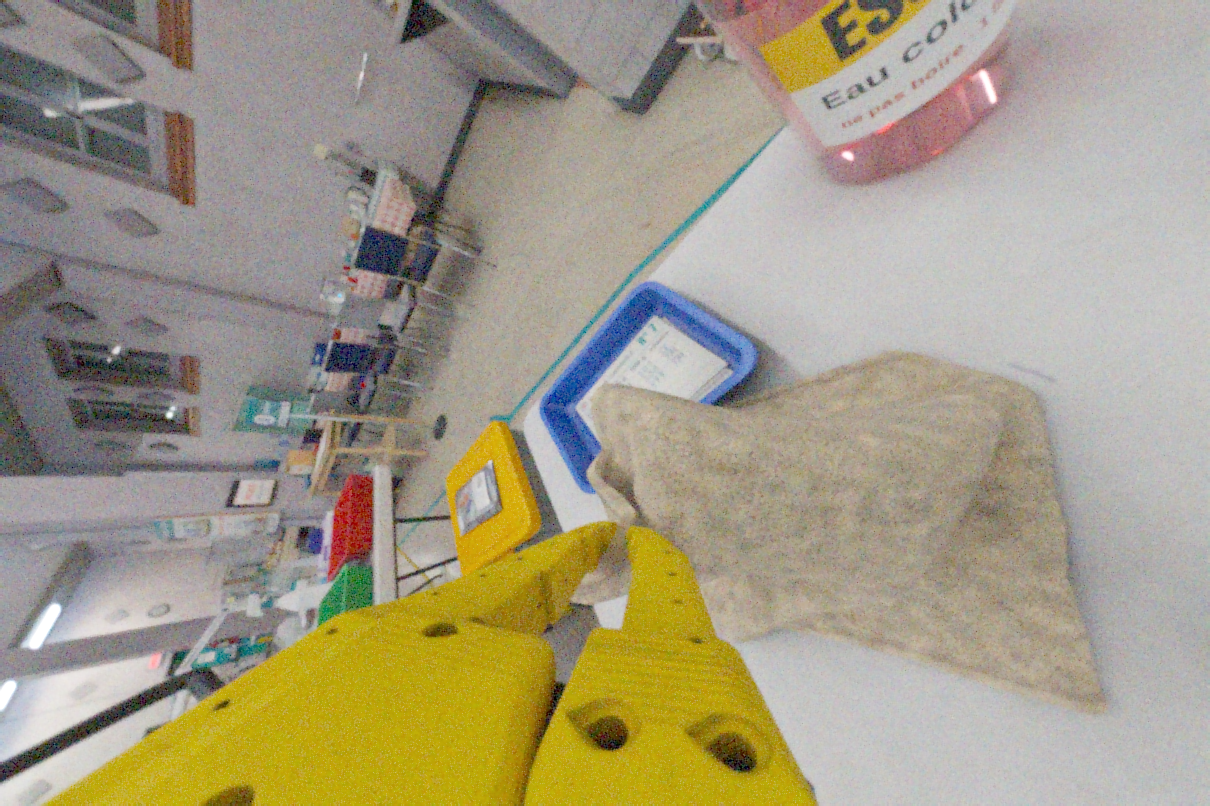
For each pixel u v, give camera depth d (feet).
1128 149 0.497
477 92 13.130
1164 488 0.432
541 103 8.783
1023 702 0.481
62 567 18.600
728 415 0.438
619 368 1.170
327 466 9.640
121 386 18.602
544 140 8.232
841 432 0.415
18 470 19.284
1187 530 0.417
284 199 14.111
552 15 4.356
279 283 16.645
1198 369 0.429
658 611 0.202
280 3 10.335
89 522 8.353
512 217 8.878
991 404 0.451
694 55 4.870
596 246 5.836
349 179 14.177
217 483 10.092
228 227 14.338
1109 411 0.471
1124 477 0.454
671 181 4.766
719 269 0.978
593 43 4.669
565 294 6.301
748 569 0.402
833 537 0.382
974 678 0.498
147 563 31.843
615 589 0.408
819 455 0.387
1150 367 0.454
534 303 7.140
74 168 11.836
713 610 0.771
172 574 32.062
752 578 0.715
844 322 0.725
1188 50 0.475
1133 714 0.421
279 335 18.776
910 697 0.561
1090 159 0.521
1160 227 0.467
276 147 12.812
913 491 0.382
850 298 0.724
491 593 0.225
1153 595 0.425
